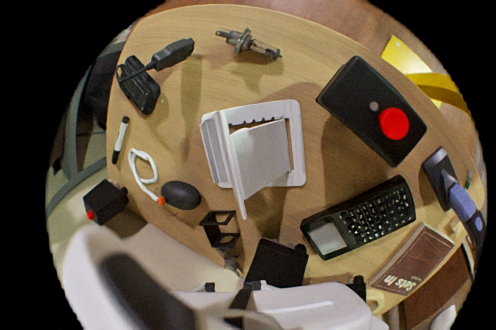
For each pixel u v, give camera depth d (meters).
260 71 0.221
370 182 0.260
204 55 0.220
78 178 0.390
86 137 0.585
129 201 0.433
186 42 0.185
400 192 0.229
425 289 0.431
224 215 0.363
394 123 0.102
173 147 0.315
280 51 0.200
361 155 0.245
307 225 0.300
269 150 0.234
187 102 0.266
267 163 0.236
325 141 0.250
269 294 0.144
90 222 0.366
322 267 0.370
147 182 0.366
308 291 0.146
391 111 0.098
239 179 0.206
